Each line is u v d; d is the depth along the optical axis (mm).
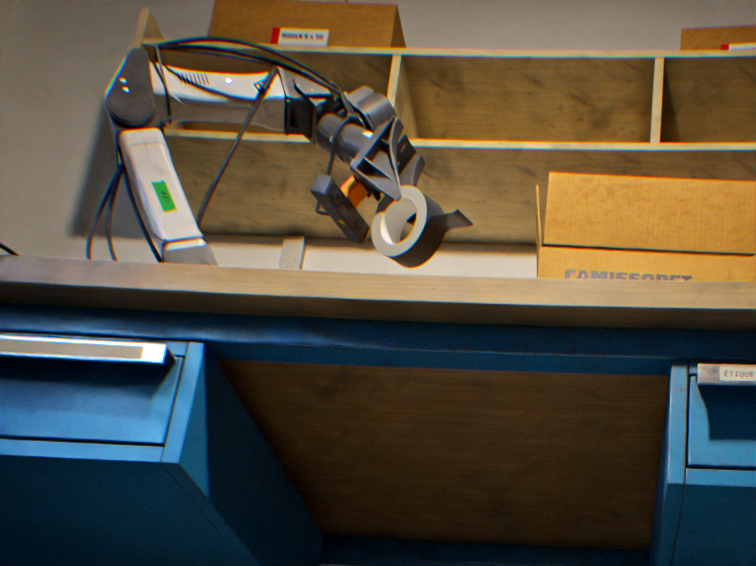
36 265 1232
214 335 1227
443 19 2409
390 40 2069
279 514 1500
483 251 2159
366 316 1221
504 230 2120
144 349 1186
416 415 1422
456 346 1205
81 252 2205
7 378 1215
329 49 2033
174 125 2197
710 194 1408
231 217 2155
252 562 1424
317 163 1995
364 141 1566
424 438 1481
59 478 1222
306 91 1584
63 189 2271
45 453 1175
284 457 1568
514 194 2026
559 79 2042
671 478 1122
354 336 1217
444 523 1748
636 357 1188
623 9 2391
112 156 2301
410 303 1192
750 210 1400
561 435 1444
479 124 2157
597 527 1719
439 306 1192
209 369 1237
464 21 2404
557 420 1407
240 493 1347
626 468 1520
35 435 1184
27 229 2234
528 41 2371
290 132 1634
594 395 1342
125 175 1538
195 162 2023
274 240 2196
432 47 2380
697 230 1393
